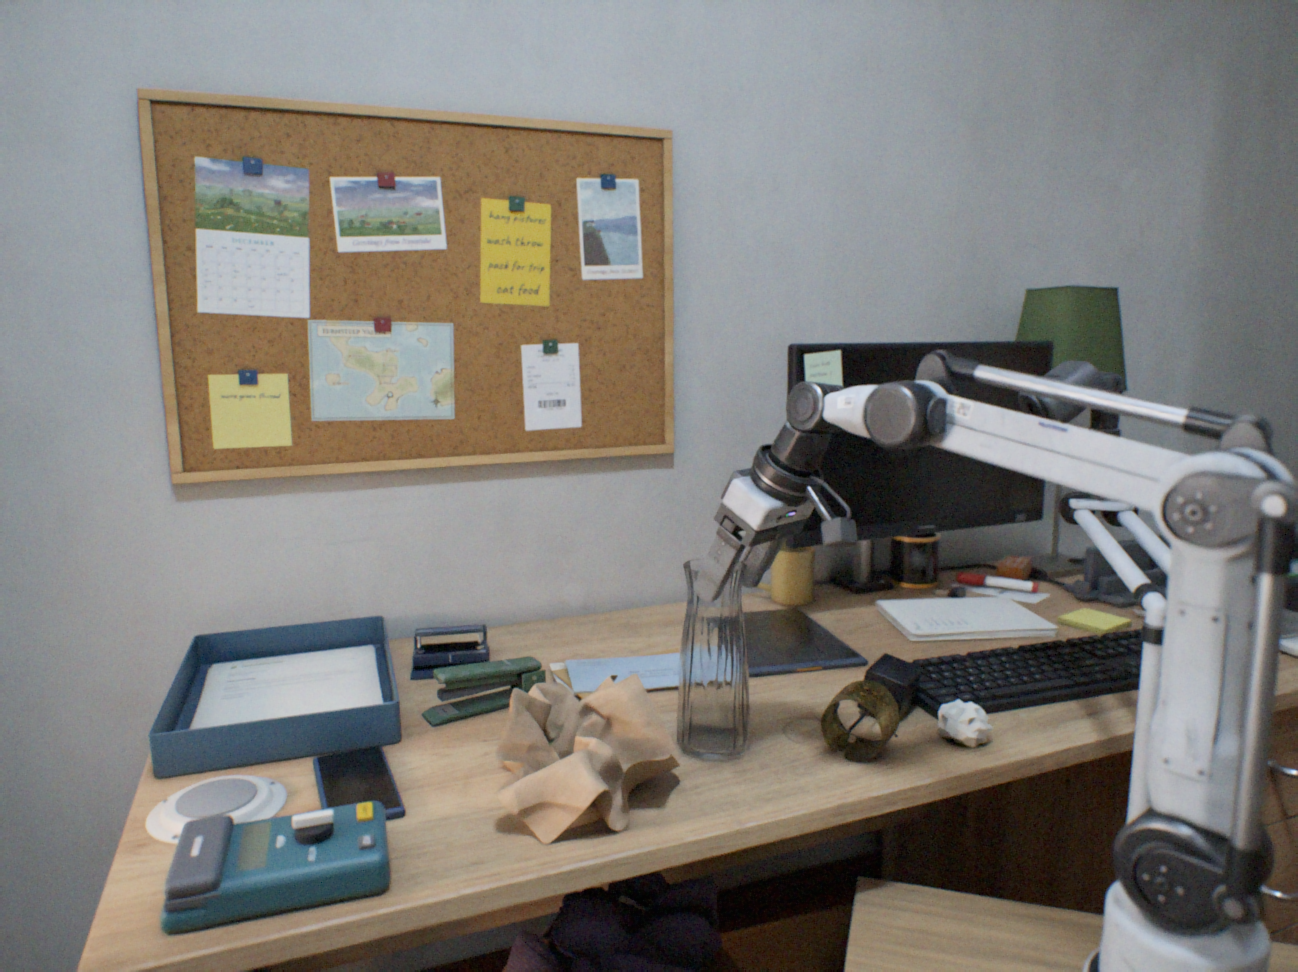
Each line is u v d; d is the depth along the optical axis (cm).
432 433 130.6
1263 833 59.2
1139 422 187.2
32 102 107.6
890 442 73.7
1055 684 107.7
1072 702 106.8
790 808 83.6
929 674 110.4
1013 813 137.5
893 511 137.3
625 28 133.9
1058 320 153.1
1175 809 58.2
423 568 134.4
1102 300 154.2
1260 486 49.9
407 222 124.8
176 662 123.2
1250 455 55.1
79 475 115.5
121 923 67.4
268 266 119.0
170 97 111.5
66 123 109.3
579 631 134.9
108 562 118.2
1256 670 50.6
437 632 115.7
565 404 137.4
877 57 150.8
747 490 84.0
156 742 89.2
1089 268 175.6
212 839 71.1
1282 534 48.9
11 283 109.6
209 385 118.3
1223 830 56.9
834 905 172.3
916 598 150.0
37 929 121.4
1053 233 170.9
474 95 127.1
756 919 165.6
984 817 143.7
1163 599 75.0
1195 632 56.2
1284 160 192.6
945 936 83.7
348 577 130.4
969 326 166.5
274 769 92.0
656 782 88.8
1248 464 53.7
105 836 123.0
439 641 131.0
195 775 90.7
